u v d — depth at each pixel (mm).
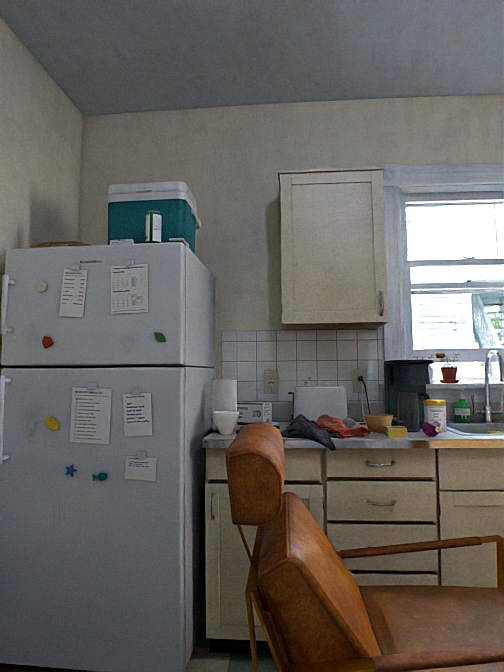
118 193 2058
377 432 1976
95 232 2643
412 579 1763
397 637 1183
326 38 2086
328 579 1070
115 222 2051
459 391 2312
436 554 1763
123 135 2680
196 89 2471
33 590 1728
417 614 1289
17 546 1748
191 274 1931
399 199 2484
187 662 1736
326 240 2203
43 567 1732
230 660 1825
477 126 2501
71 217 2560
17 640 1717
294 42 2113
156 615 1680
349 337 2460
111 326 1789
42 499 1755
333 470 1825
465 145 2498
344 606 1042
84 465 1752
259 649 1866
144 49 2148
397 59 2229
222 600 1827
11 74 1998
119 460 1741
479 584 1747
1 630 1726
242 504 1035
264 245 2549
